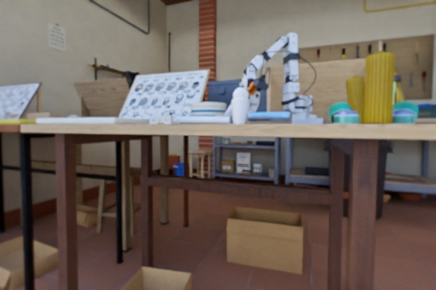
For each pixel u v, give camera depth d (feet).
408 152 9.484
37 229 6.172
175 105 3.785
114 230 6.135
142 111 3.945
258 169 11.155
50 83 7.226
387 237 5.813
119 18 9.811
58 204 2.837
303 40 10.676
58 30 7.399
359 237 1.743
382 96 1.593
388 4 9.526
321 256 4.943
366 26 9.817
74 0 7.911
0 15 6.019
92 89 5.297
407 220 6.884
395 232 6.093
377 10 9.610
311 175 9.150
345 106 1.858
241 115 2.080
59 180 2.815
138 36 10.932
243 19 11.582
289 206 8.057
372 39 9.761
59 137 2.787
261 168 11.186
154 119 2.842
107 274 4.309
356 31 9.947
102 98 5.336
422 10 9.157
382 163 6.806
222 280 4.160
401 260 4.809
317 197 3.279
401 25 9.405
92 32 8.596
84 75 8.323
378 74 1.598
